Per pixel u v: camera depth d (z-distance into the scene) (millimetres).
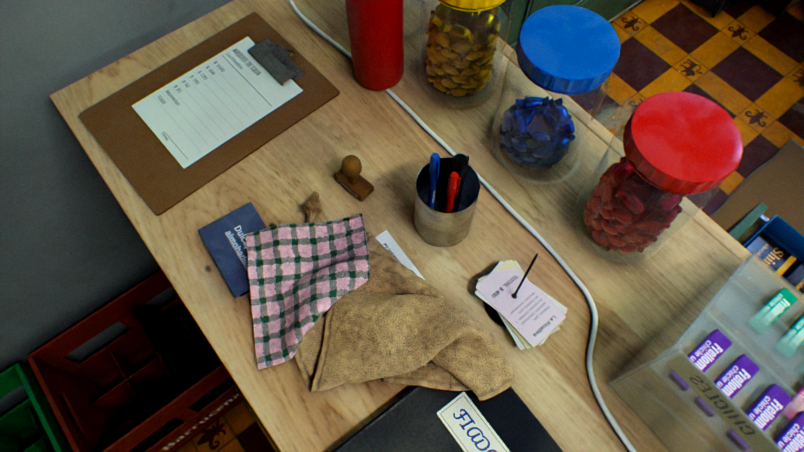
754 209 944
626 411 635
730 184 1875
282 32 889
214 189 760
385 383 647
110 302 1337
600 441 620
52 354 1328
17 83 837
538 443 603
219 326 675
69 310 1309
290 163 779
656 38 2166
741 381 522
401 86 842
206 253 718
